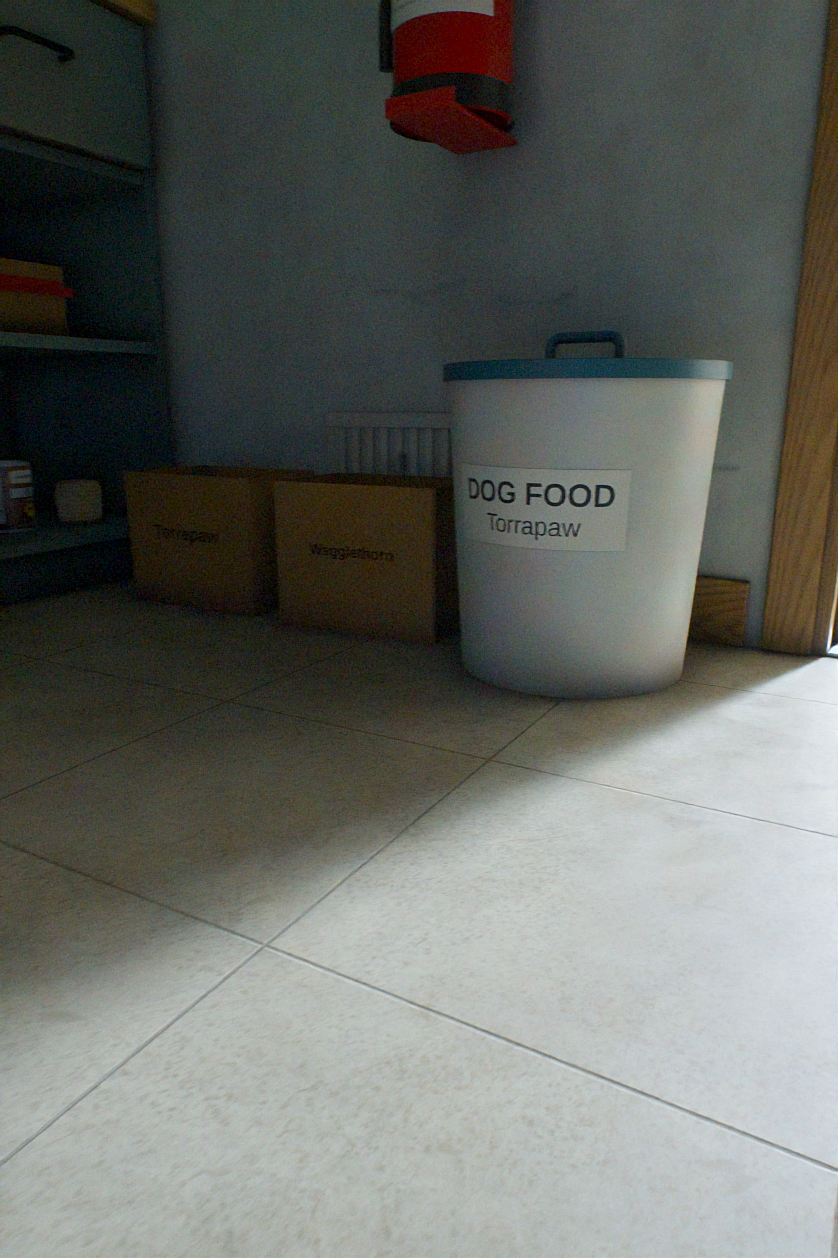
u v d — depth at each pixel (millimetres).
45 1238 324
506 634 917
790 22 923
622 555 857
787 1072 403
